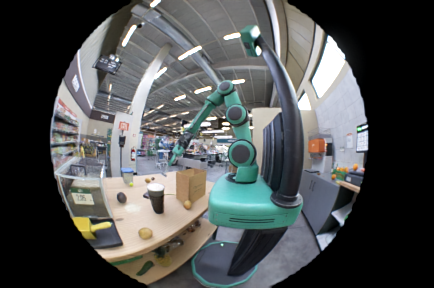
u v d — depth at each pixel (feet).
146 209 0.977
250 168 0.913
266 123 5.811
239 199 0.577
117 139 4.546
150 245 0.355
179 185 1.584
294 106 0.434
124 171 1.499
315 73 2.110
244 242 0.851
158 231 0.621
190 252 1.034
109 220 0.314
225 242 1.589
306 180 2.970
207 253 1.140
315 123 3.599
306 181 2.939
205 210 1.355
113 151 4.209
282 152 0.653
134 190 1.402
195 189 1.628
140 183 1.838
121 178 1.666
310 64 2.006
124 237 0.258
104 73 7.315
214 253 1.141
